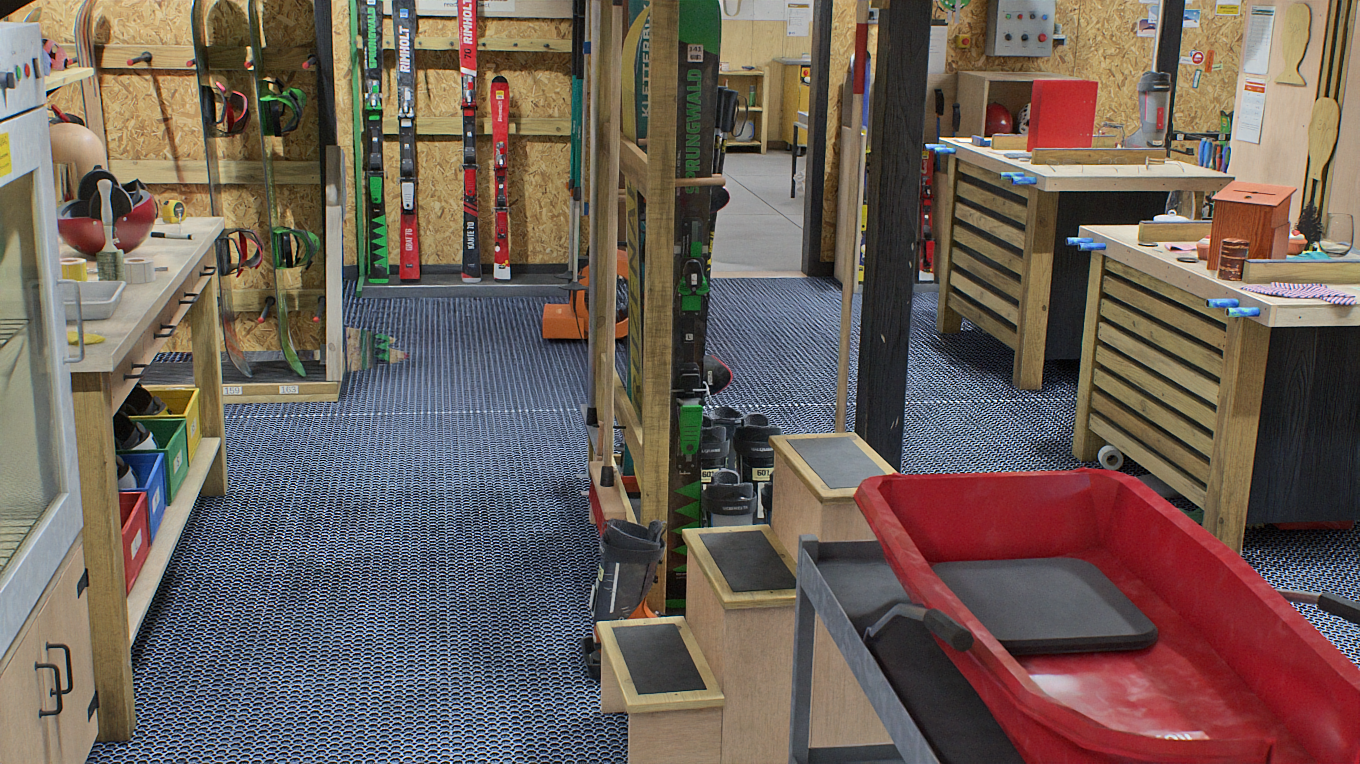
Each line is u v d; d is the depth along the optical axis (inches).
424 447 215.84
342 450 213.99
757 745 128.36
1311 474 180.82
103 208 144.92
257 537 181.08
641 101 179.64
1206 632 72.08
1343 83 244.10
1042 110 261.07
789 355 272.63
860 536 125.14
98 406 125.55
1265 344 173.55
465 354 267.69
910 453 218.65
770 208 437.51
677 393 153.14
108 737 133.35
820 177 336.43
